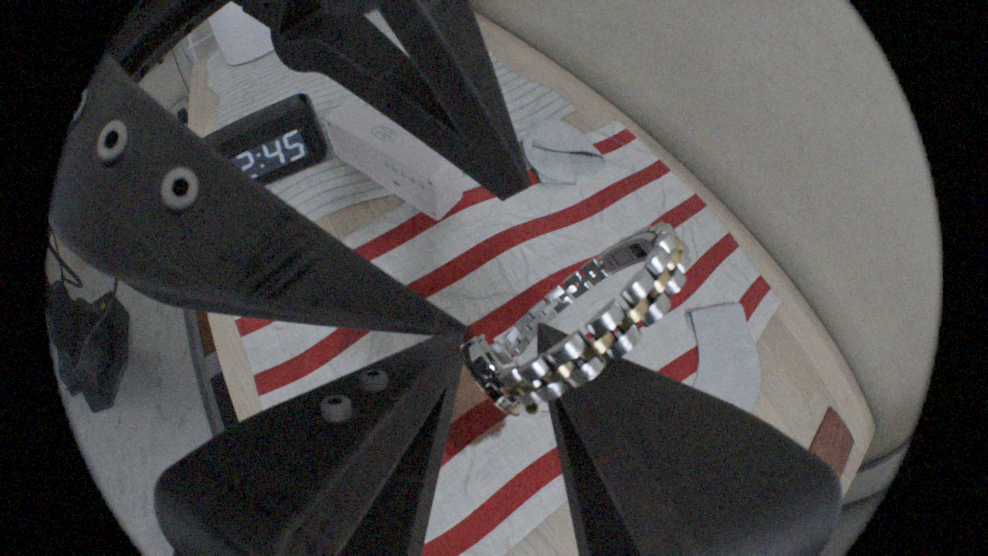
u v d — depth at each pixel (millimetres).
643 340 315
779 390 293
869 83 163
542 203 381
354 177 388
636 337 53
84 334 289
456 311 321
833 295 308
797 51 224
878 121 176
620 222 375
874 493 228
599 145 430
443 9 58
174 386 359
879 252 232
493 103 71
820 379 297
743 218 389
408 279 333
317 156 382
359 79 75
